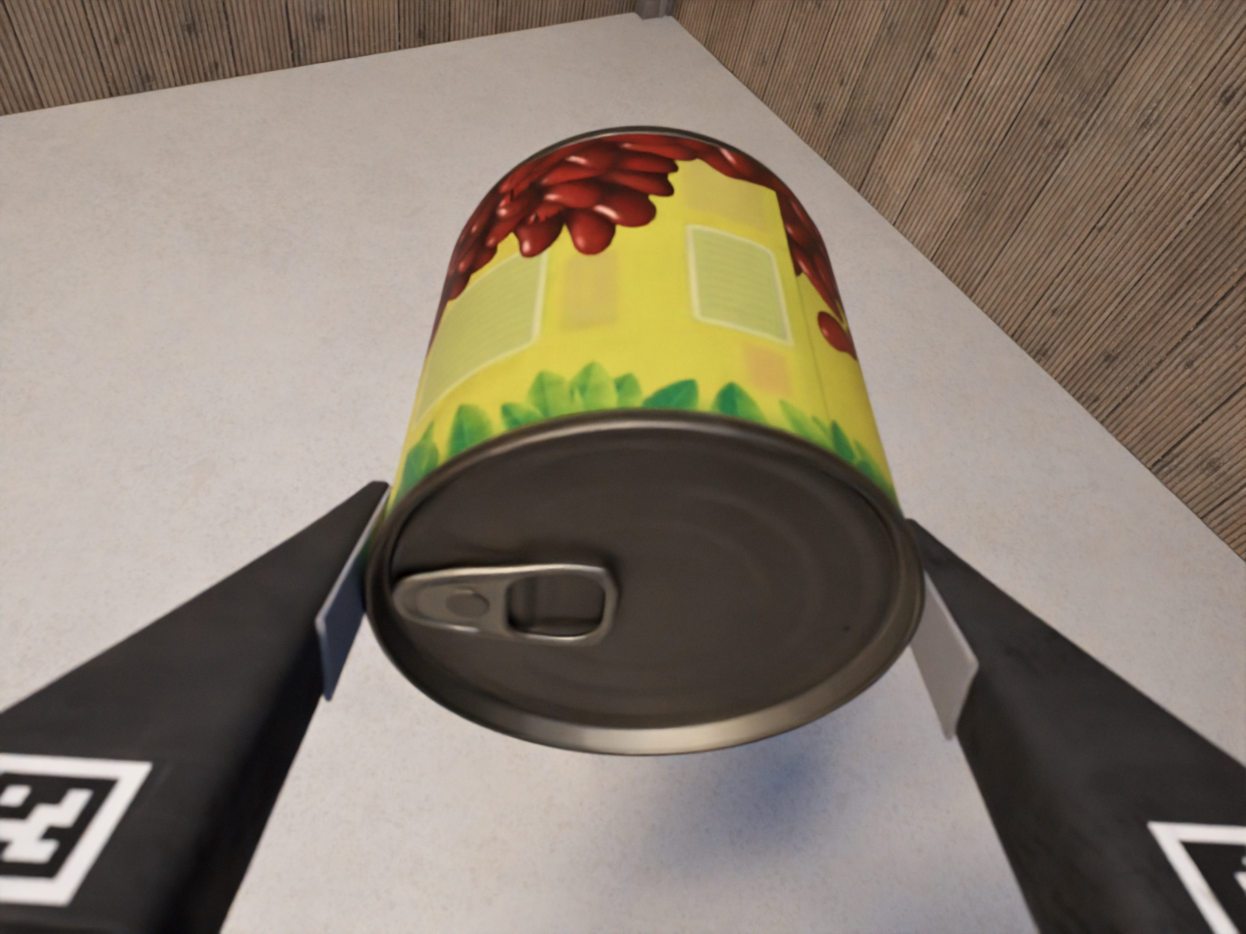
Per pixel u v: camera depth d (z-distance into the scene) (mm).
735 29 894
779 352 146
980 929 471
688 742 194
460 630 164
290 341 615
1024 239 712
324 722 472
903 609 162
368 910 425
